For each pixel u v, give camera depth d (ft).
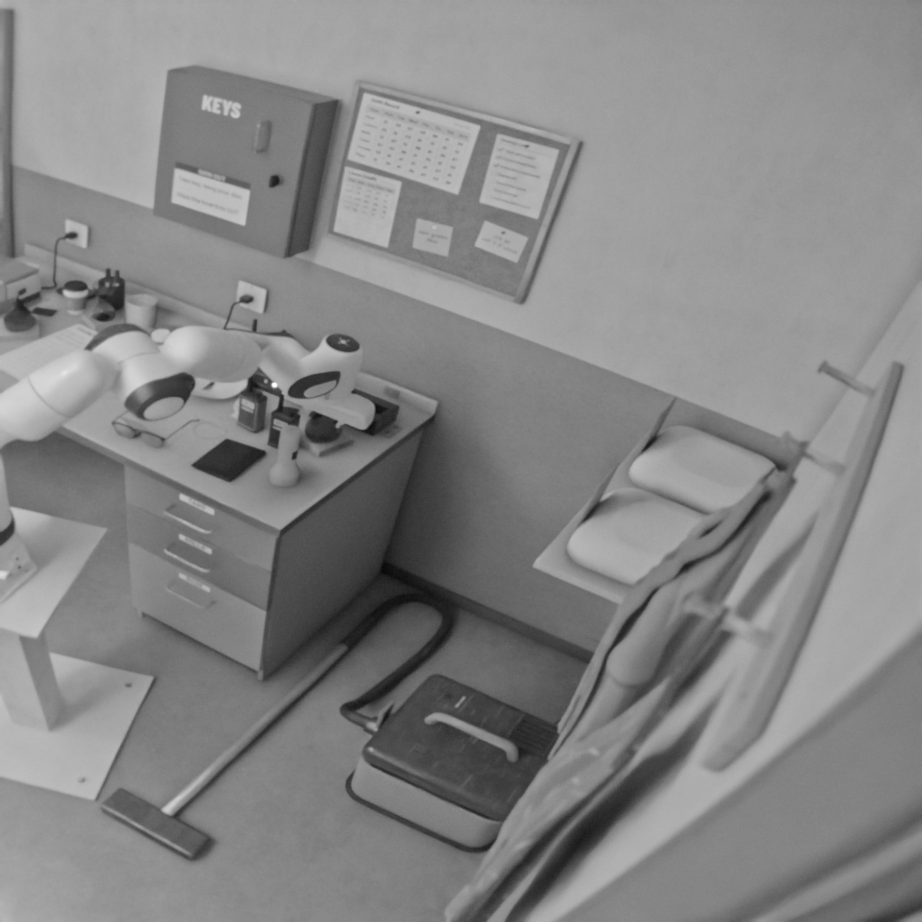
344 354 5.966
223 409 7.163
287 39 6.003
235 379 5.333
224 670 7.947
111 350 4.835
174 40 6.373
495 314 6.818
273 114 6.095
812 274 5.568
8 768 6.604
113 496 9.431
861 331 5.658
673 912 1.957
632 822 2.721
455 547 8.625
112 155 7.389
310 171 6.438
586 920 2.174
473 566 8.685
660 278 6.059
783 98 4.922
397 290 7.058
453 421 7.661
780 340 5.959
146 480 6.633
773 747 1.745
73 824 6.388
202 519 6.621
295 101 5.954
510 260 6.420
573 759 2.929
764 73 4.869
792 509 4.665
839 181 5.106
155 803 6.718
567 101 5.513
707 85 5.068
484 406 7.419
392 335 7.362
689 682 4.009
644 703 2.830
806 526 3.642
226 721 7.512
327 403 6.536
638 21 4.968
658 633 3.398
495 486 7.919
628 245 6.005
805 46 4.655
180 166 6.739
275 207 6.621
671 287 6.067
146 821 6.446
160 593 7.615
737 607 4.196
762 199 5.399
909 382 3.190
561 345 6.743
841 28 4.494
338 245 7.019
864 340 5.687
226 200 6.768
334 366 6.011
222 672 7.924
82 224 8.039
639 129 5.441
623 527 5.388
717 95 5.084
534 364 6.954
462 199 6.262
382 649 8.513
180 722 7.402
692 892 1.857
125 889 6.043
